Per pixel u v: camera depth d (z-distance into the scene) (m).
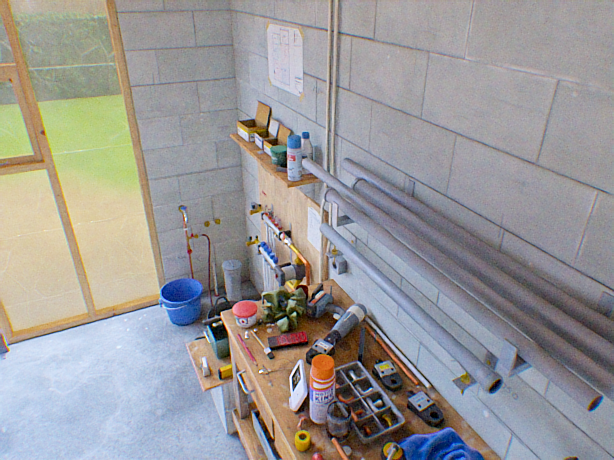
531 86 1.071
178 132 2.975
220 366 2.385
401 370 1.759
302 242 2.508
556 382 0.865
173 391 2.760
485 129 1.221
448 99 1.319
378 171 1.723
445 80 1.314
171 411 2.635
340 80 1.827
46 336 3.165
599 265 1.015
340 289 2.208
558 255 1.103
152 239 3.239
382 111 1.619
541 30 1.019
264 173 2.825
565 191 1.050
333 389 1.489
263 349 1.850
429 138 1.428
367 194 1.563
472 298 1.054
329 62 1.845
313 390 1.481
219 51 2.872
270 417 1.677
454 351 1.355
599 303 1.028
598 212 0.991
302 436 1.469
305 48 2.035
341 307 2.089
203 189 3.228
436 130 1.392
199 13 2.725
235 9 2.720
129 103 2.783
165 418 2.593
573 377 0.849
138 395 2.732
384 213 1.425
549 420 1.237
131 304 3.409
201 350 2.485
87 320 3.282
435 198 1.463
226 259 3.574
